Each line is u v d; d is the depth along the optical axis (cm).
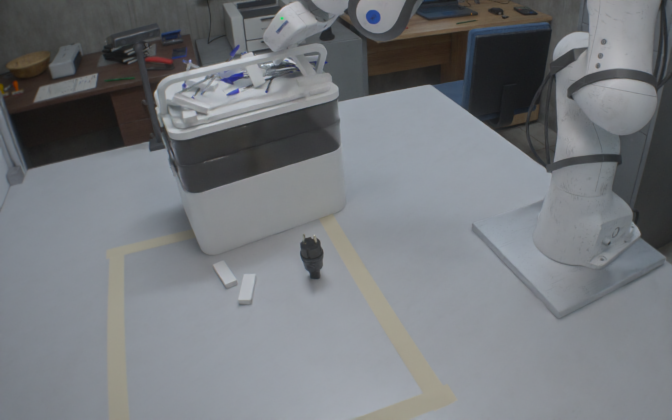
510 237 95.6
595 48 70.3
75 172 117.3
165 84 79.1
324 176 99.4
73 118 241.7
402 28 77.6
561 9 291.2
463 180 116.4
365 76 299.5
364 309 81.6
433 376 69.8
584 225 85.1
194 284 85.1
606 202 85.1
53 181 113.2
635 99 66.3
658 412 62.1
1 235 93.0
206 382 67.1
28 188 110.0
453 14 288.3
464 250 94.9
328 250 94.6
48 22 228.0
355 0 75.8
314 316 79.9
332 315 80.2
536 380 68.7
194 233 96.3
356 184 114.7
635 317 78.5
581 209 84.2
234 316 79.0
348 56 266.9
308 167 96.3
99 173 117.2
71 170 118.1
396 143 131.8
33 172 116.8
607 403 64.3
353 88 276.8
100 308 78.0
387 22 75.8
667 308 79.8
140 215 102.4
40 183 112.2
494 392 67.2
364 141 132.7
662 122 175.9
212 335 75.1
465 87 226.0
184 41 255.8
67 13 231.3
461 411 64.5
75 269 86.0
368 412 64.3
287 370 70.1
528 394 66.6
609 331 76.2
